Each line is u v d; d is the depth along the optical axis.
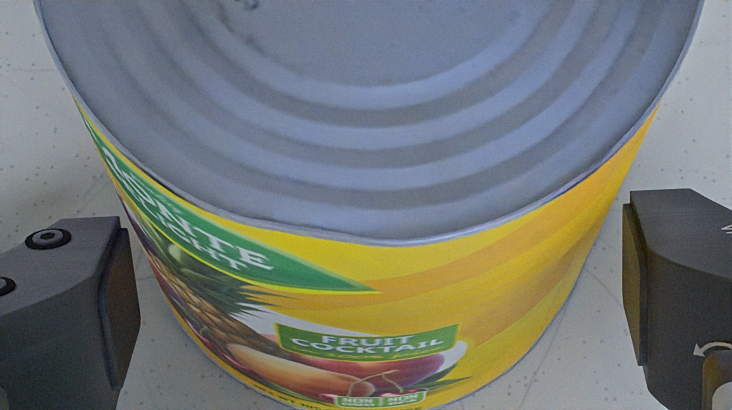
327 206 0.170
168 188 0.171
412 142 0.173
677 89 0.283
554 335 0.269
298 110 0.174
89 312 0.208
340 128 0.173
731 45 0.285
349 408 0.257
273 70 0.175
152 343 0.269
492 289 0.199
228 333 0.231
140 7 0.178
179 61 0.176
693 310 0.200
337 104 0.174
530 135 0.173
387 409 0.258
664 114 0.281
